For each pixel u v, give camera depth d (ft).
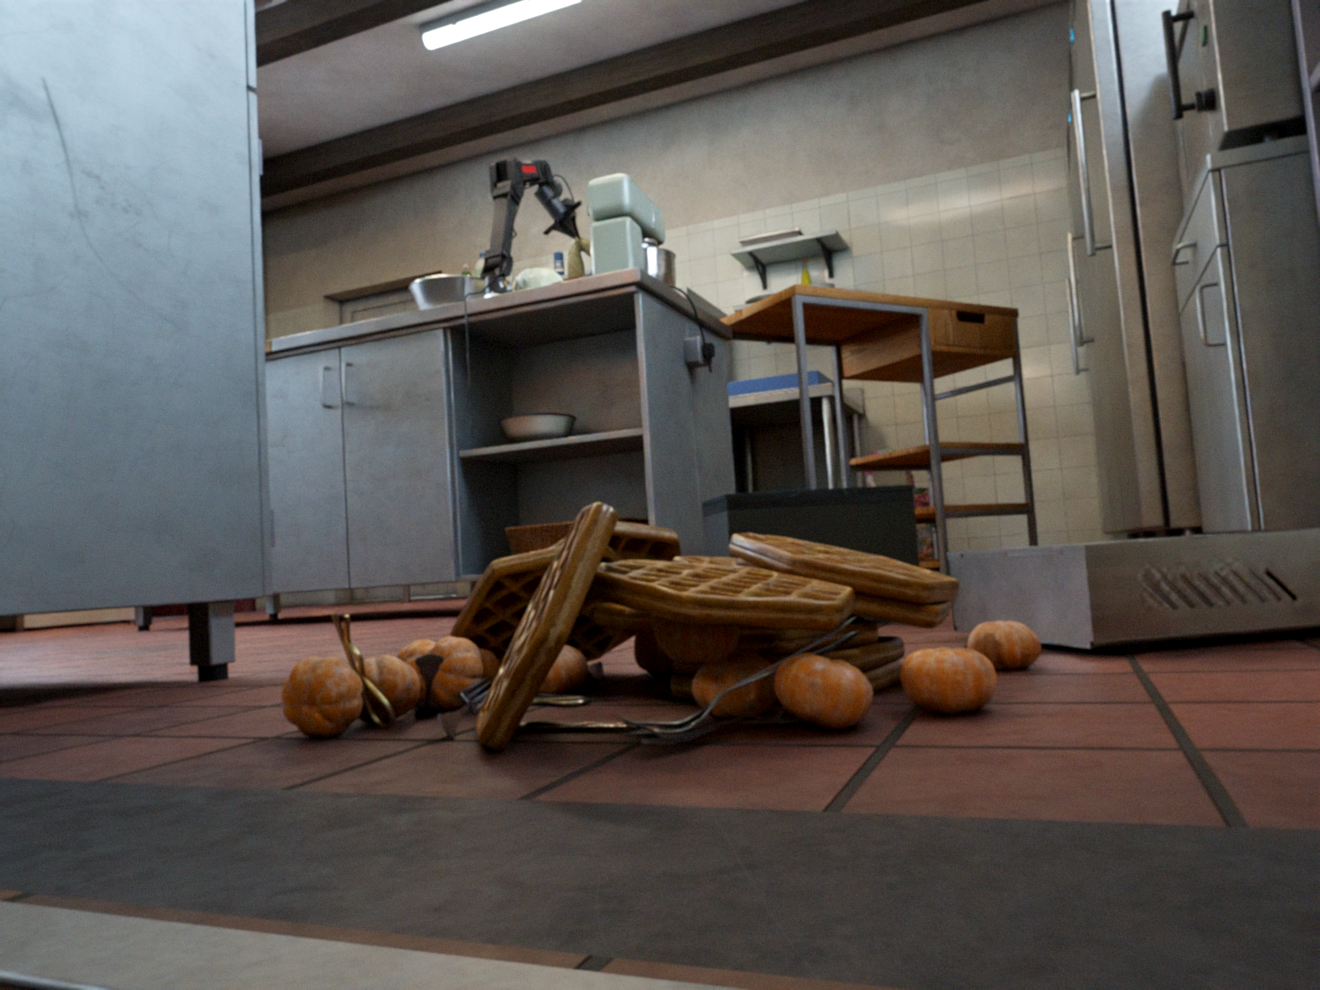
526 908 1.017
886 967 0.815
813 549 2.695
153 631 10.482
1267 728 1.679
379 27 14.720
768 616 1.921
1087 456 14.774
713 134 17.445
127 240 3.656
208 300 3.992
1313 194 5.844
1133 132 8.221
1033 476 15.065
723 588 2.046
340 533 9.483
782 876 1.067
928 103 15.960
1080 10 9.290
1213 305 6.366
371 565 9.317
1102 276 9.837
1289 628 2.931
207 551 3.875
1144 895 0.939
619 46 15.704
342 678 2.233
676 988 0.771
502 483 9.806
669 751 1.829
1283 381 5.864
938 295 15.755
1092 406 14.347
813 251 16.370
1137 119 8.213
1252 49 6.005
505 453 9.054
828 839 1.195
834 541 4.840
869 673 2.388
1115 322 8.793
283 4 13.914
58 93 3.443
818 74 16.722
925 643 3.605
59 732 2.658
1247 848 1.056
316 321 20.891
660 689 2.762
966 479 15.457
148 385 3.687
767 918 0.945
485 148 19.127
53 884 1.212
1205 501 7.486
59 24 3.469
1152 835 1.125
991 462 15.319
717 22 15.188
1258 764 1.428
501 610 2.909
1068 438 14.891
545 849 1.231
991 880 1.010
